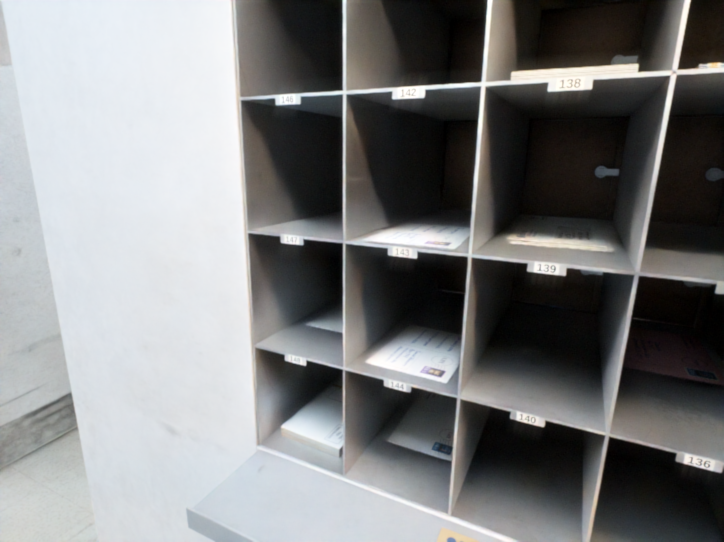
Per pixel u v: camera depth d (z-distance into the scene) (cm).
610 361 47.2
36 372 239.3
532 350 60.7
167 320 68.1
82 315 78.4
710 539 50.2
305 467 61.5
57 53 65.3
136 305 70.7
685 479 59.6
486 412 70.9
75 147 68.5
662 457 63.9
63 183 72.0
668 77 35.3
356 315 56.2
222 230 58.6
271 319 64.3
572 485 58.2
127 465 83.3
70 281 77.7
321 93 48.0
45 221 76.9
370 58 50.7
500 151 52.0
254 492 56.8
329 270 77.9
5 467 230.8
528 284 80.1
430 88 42.6
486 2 65.6
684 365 56.4
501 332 66.9
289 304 68.0
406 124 63.2
